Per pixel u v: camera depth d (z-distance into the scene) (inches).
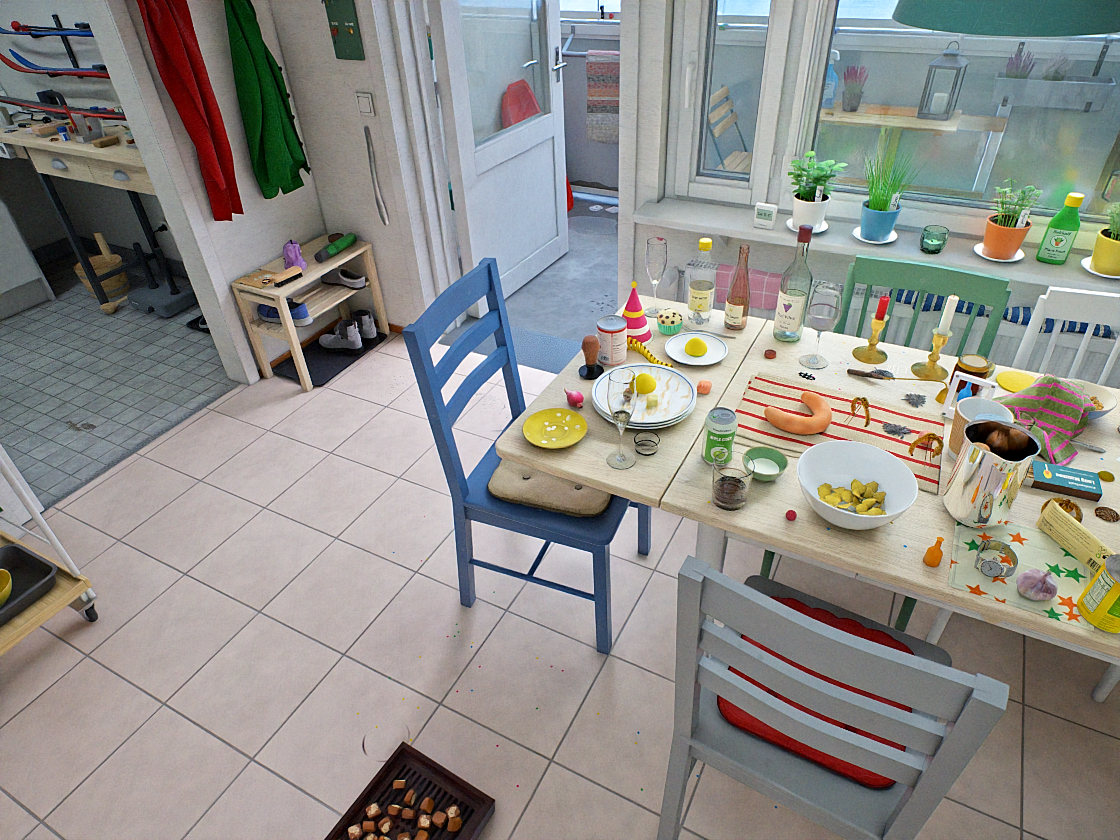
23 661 79.64
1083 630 43.79
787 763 49.12
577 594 73.99
